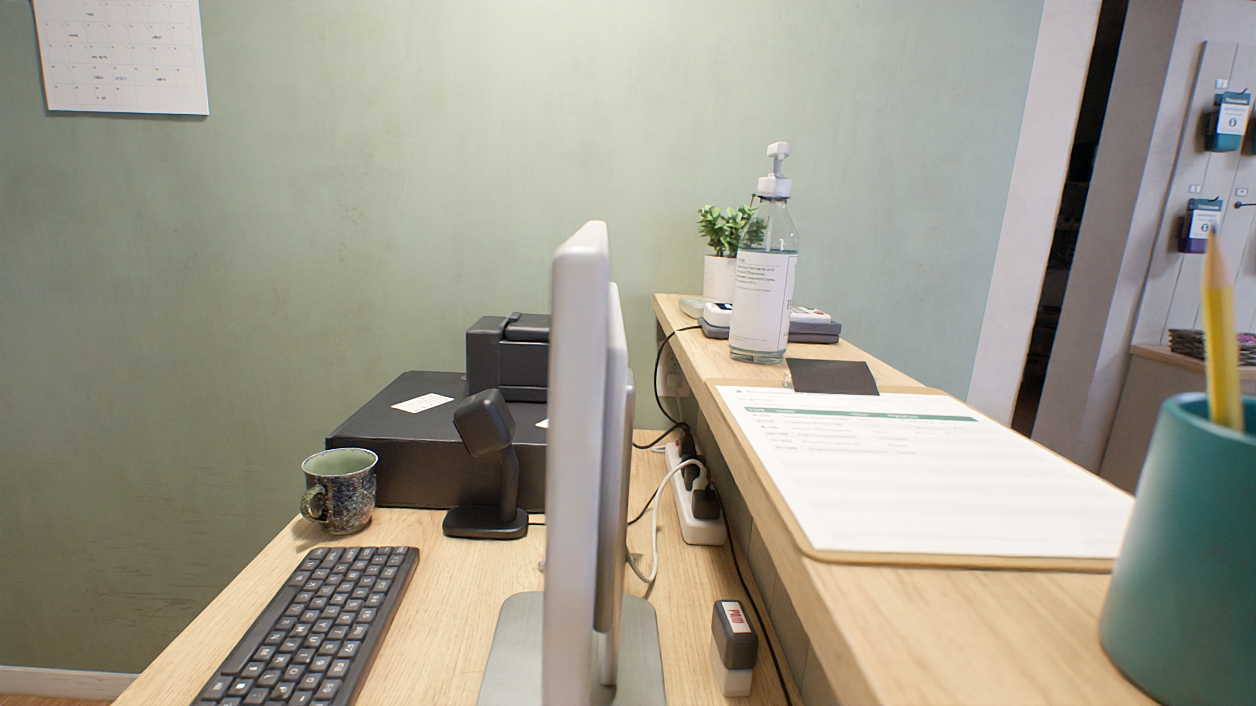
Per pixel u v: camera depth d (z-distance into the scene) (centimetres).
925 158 114.5
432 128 113.2
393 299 121.5
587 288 25.2
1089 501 35.5
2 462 130.8
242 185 115.8
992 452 42.8
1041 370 518.0
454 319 122.6
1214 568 19.0
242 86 111.2
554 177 115.5
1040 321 513.7
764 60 110.1
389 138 113.6
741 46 109.5
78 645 143.1
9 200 116.3
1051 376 257.2
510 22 108.5
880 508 33.7
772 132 113.4
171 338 123.6
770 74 110.7
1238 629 18.6
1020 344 124.0
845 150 114.2
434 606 68.4
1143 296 224.6
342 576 69.3
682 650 63.3
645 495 97.5
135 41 108.4
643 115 112.6
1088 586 27.7
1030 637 24.1
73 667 144.8
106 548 136.2
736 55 109.9
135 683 55.2
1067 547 30.2
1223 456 18.8
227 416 128.0
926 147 114.0
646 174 115.4
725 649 56.2
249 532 135.1
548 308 122.0
